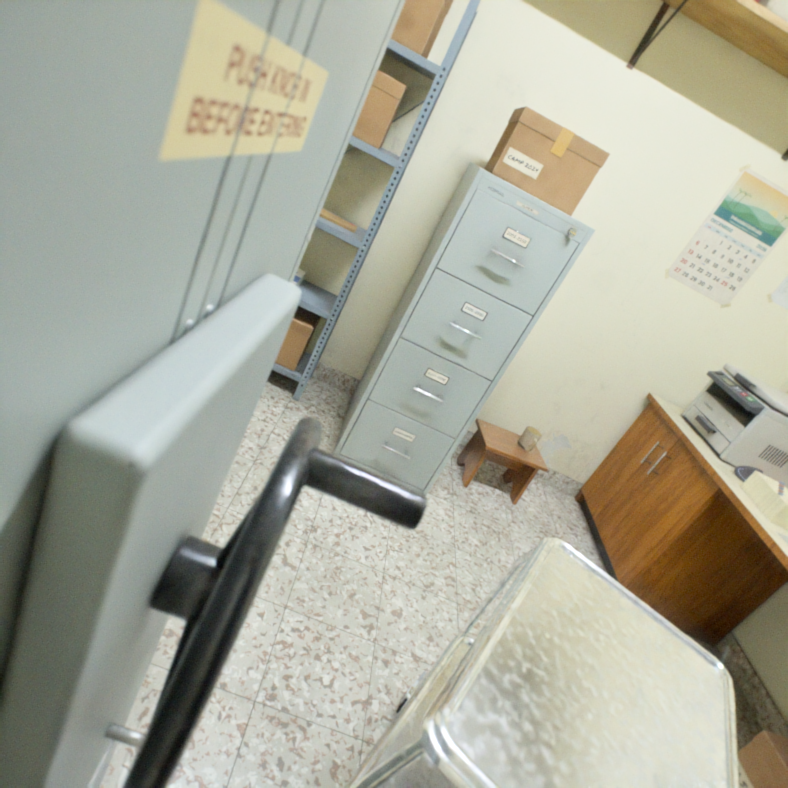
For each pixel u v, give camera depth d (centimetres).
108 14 12.3
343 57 35.5
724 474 215.9
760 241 248.2
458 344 212.4
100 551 21.4
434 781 99.5
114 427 20.1
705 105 226.3
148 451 20.1
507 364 214.7
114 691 41.1
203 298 29.7
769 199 240.3
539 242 193.4
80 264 16.0
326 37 29.7
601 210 246.9
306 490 211.4
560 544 111.5
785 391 279.3
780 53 202.9
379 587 186.1
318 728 136.4
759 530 184.3
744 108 225.8
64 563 21.7
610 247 253.8
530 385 287.3
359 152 242.9
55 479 20.0
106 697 38.1
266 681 140.4
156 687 127.2
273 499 30.0
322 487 33.6
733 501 200.0
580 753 70.7
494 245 194.9
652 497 247.1
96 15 11.9
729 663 241.3
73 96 12.4
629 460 276.3
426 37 196.8
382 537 208.6
